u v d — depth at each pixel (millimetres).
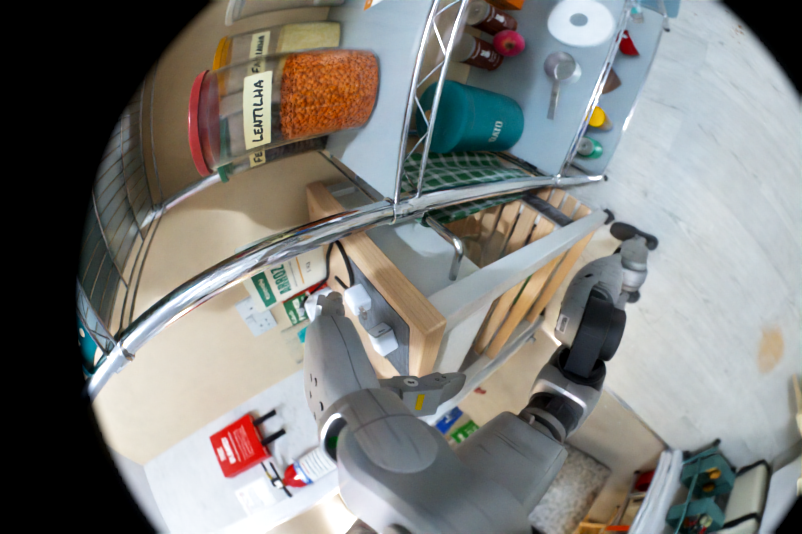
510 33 286
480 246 741
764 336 417
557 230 528
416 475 82
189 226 240
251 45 83
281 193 386
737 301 511
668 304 760
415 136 495
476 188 303
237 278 138
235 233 346
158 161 105
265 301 398
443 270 363
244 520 301
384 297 290
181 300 97
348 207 420
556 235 509
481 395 2143
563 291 1125
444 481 81
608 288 403
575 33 240
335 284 487
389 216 229
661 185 617
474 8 247
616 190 754
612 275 432
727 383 590
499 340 865
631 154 646
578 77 301
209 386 442
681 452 824
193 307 110
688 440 789
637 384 982
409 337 285
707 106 329
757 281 419
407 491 71
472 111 333
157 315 77
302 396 727
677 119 449
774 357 369
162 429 248
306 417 682
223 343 444
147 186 101
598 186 799
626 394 1048
